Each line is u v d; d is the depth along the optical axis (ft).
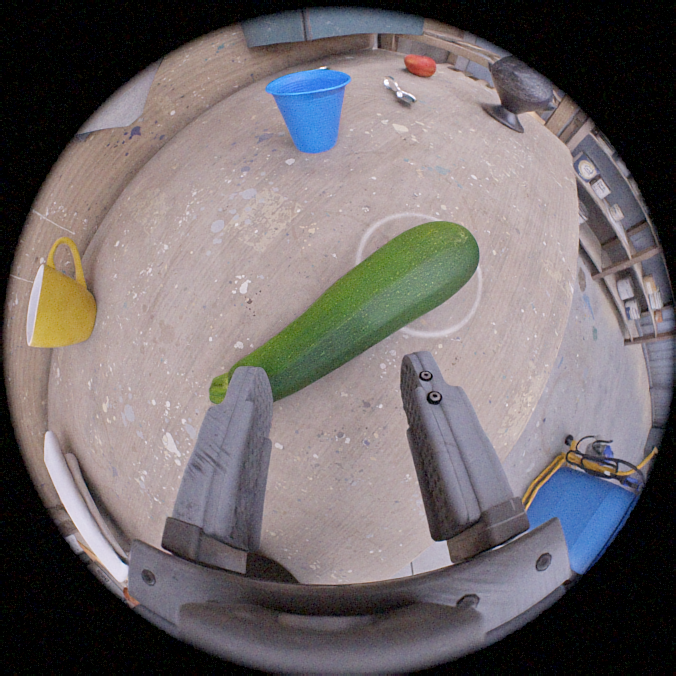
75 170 0.242
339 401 0.541
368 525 0.511
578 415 3.267
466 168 0.592
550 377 3.376
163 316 0.569
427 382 0.259
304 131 0.490
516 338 0.543
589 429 3.207
